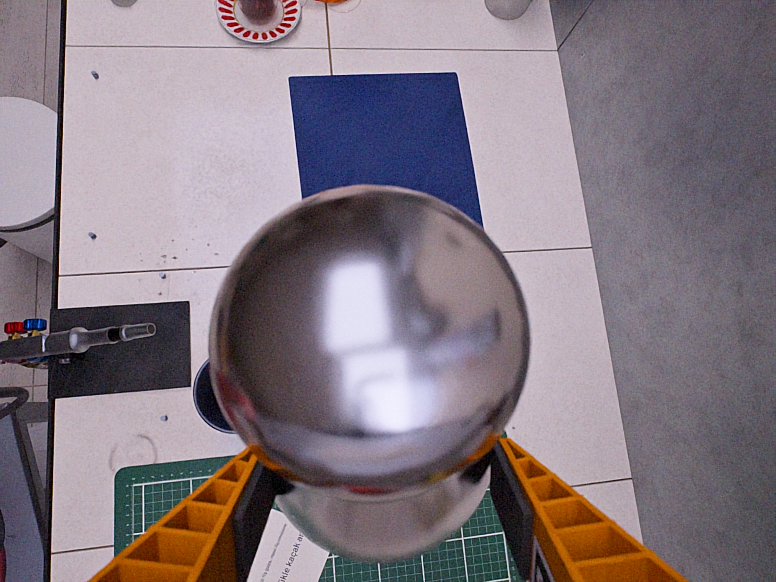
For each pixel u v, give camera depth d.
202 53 0.681
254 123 0.671
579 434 0.648
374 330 0.062
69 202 0.618
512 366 0.066
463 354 0.063
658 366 0.583
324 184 0.667
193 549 0.097
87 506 0.556
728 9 0.461
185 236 0.629
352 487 0.063
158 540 0.098
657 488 0.598
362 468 0.061
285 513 0.145
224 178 0.651
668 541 0.584
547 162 0.720
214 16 0.694
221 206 0.643
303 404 0.061
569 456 0.641
